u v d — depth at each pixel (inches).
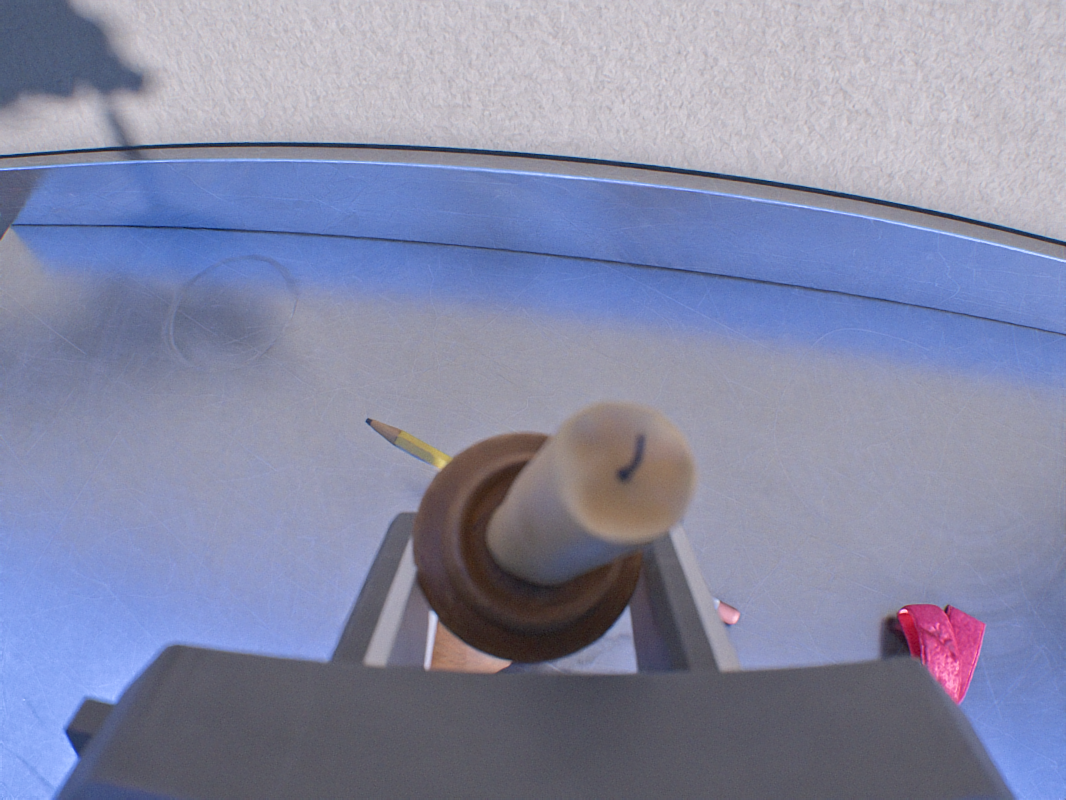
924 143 10.93
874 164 11.66
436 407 13.11
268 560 11.72
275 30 11.15
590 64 11.09
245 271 14.99
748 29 9.88
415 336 13.91
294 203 14.52
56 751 9.89
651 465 2.81
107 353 14.09
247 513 12.17
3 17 10.92
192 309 14.55
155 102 12.94
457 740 2.52
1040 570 10.94
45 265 15.65
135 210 15.41
